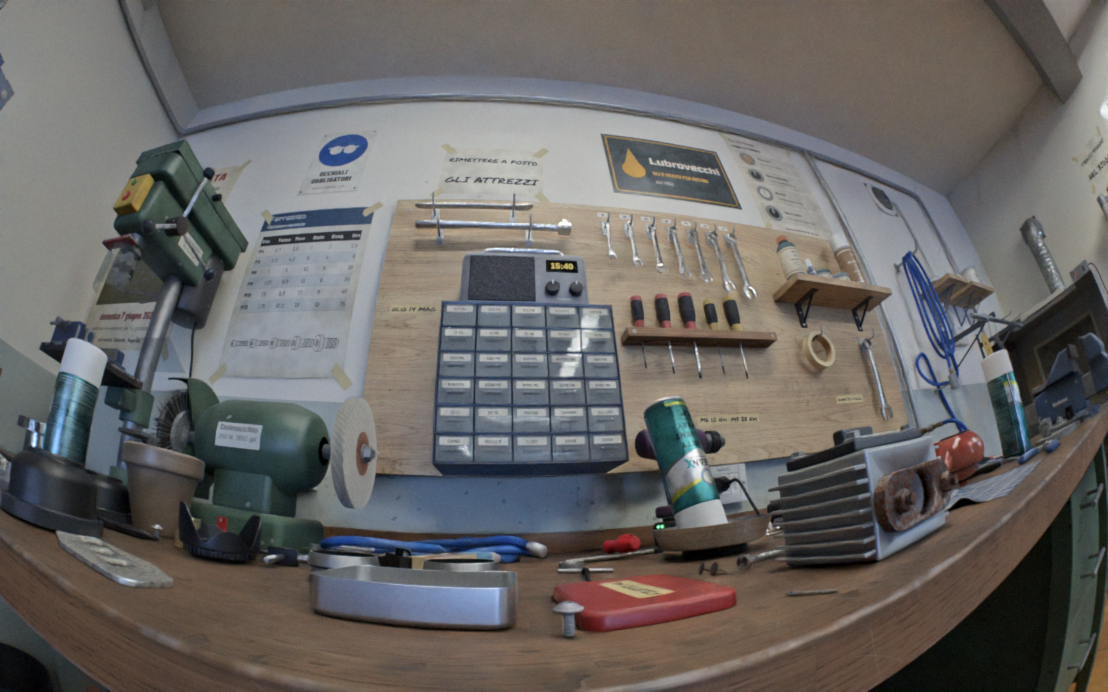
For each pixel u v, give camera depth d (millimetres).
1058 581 165
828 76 1236
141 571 127
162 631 77
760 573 244
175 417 443
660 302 920
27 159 381
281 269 912
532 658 127
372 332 847
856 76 1193
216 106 1214
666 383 880
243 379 789
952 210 1679
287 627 131
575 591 227
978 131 1191
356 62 1228
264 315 857
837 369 960
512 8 1108
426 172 1102
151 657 68
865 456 195
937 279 1127
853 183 1450
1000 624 260
